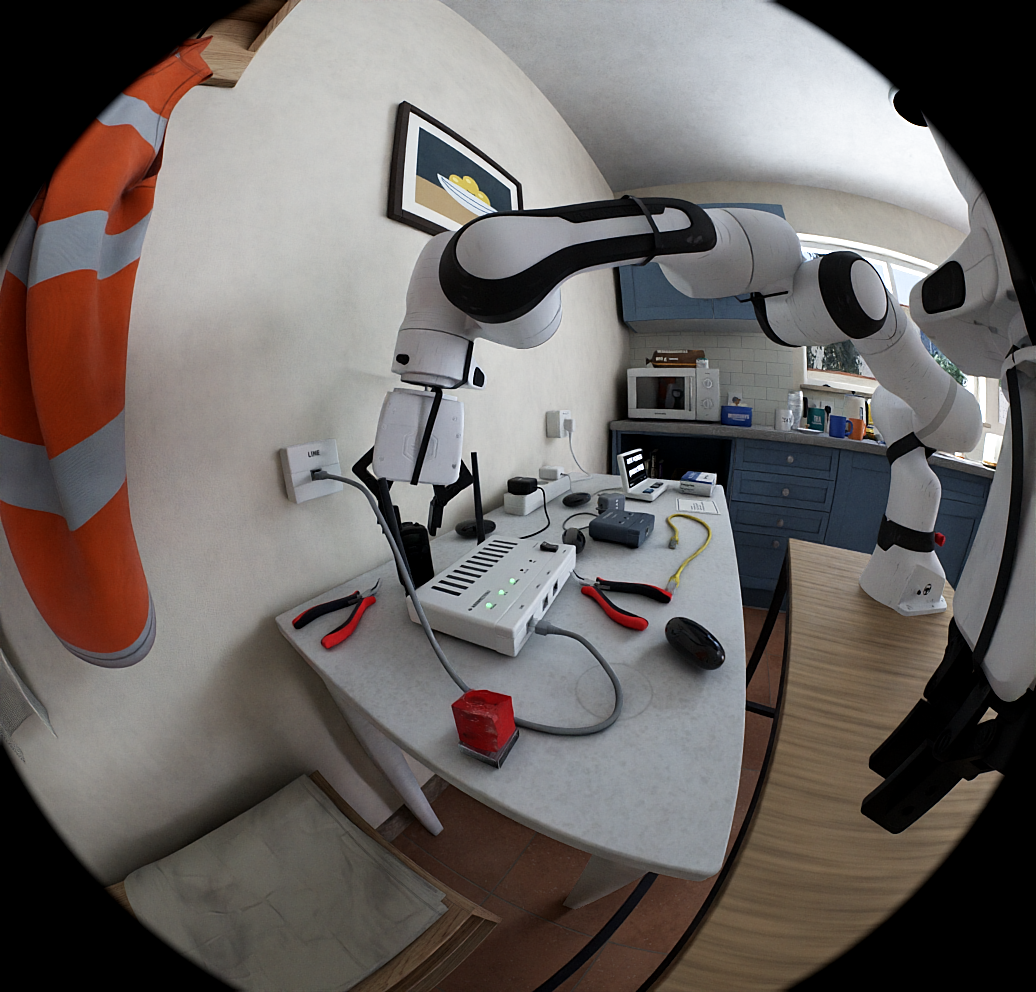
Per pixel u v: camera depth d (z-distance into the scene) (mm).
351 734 458
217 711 264
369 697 233
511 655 281
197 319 223
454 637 317
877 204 537
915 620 237
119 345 110
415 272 293
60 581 79
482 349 672
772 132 545
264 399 322
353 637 312
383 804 510
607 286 1410
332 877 184
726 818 107
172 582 237
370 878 197
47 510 73
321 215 308
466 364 337
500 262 197
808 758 159
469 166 502
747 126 587
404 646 302
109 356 102
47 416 51
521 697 238
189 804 173
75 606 87
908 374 207
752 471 1181
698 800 126
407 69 264
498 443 766
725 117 589
